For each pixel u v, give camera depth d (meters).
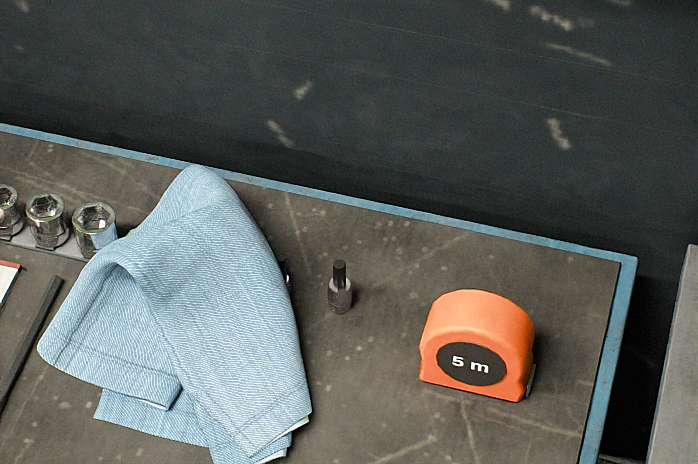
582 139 1.114
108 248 1.041
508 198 1.181
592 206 1.163
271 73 1.149
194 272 1.050
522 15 1.044
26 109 1.253
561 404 1.068
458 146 1.153
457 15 1.059
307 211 1.171
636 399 1.323
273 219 1.167
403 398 1.071
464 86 1.107
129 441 1.050
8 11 1.174
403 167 1.186
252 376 1.059
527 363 1.043
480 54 1.080
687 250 1.131
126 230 1.160
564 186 1.155
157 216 1.140
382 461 1.041
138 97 1.207
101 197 1.179
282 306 1.073
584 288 1.128
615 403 1.335
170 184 1.187
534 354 1.093
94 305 1.073
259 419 1.043
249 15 1.111
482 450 1.046
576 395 1.072
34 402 1.069
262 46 1.130
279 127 1.190
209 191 1.090
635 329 1.255
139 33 1.154
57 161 1.201
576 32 1.043
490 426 1.057
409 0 1.061
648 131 1.092
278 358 1.063
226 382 1.059
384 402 1.069
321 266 1.140
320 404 1.068
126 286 1.074
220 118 1.200
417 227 1.162
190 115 1.206
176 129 1.223
